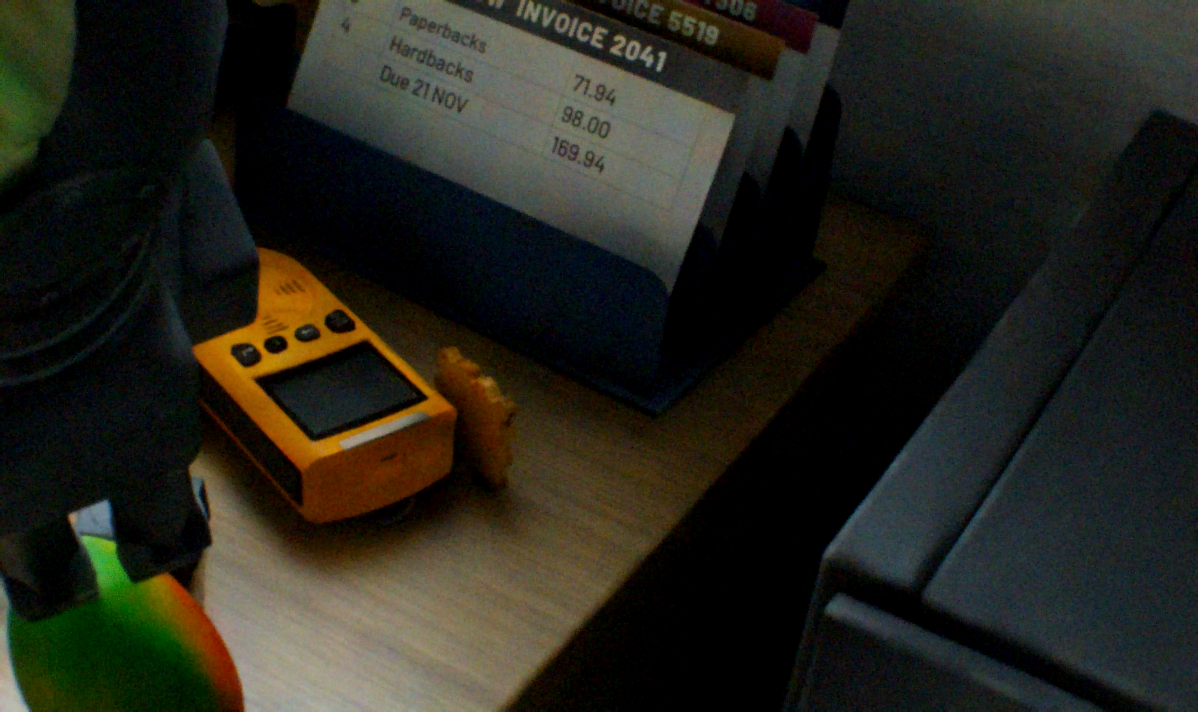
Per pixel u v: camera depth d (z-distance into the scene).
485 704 0.612
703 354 0.781
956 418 0.568
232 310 0.383
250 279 0.372
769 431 0.764
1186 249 0.670
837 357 0.816
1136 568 0.519
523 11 0.768
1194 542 0.531
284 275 0.739
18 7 0.209
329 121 0.815
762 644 0.998
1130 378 0.597
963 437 0.561
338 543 0.667
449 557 0.668
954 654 0.494
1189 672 0.485
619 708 0.804
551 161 0.767
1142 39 0.807
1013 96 0.855
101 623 0.510
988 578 0.509
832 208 0.898
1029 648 0.491
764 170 0.788
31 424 0.330
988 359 0.596
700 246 0.746
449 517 0.686
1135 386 0.593
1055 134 0.853
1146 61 0.812
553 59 0.763
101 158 0.242
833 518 1.032
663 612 0.805
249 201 0.833
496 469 0.694
